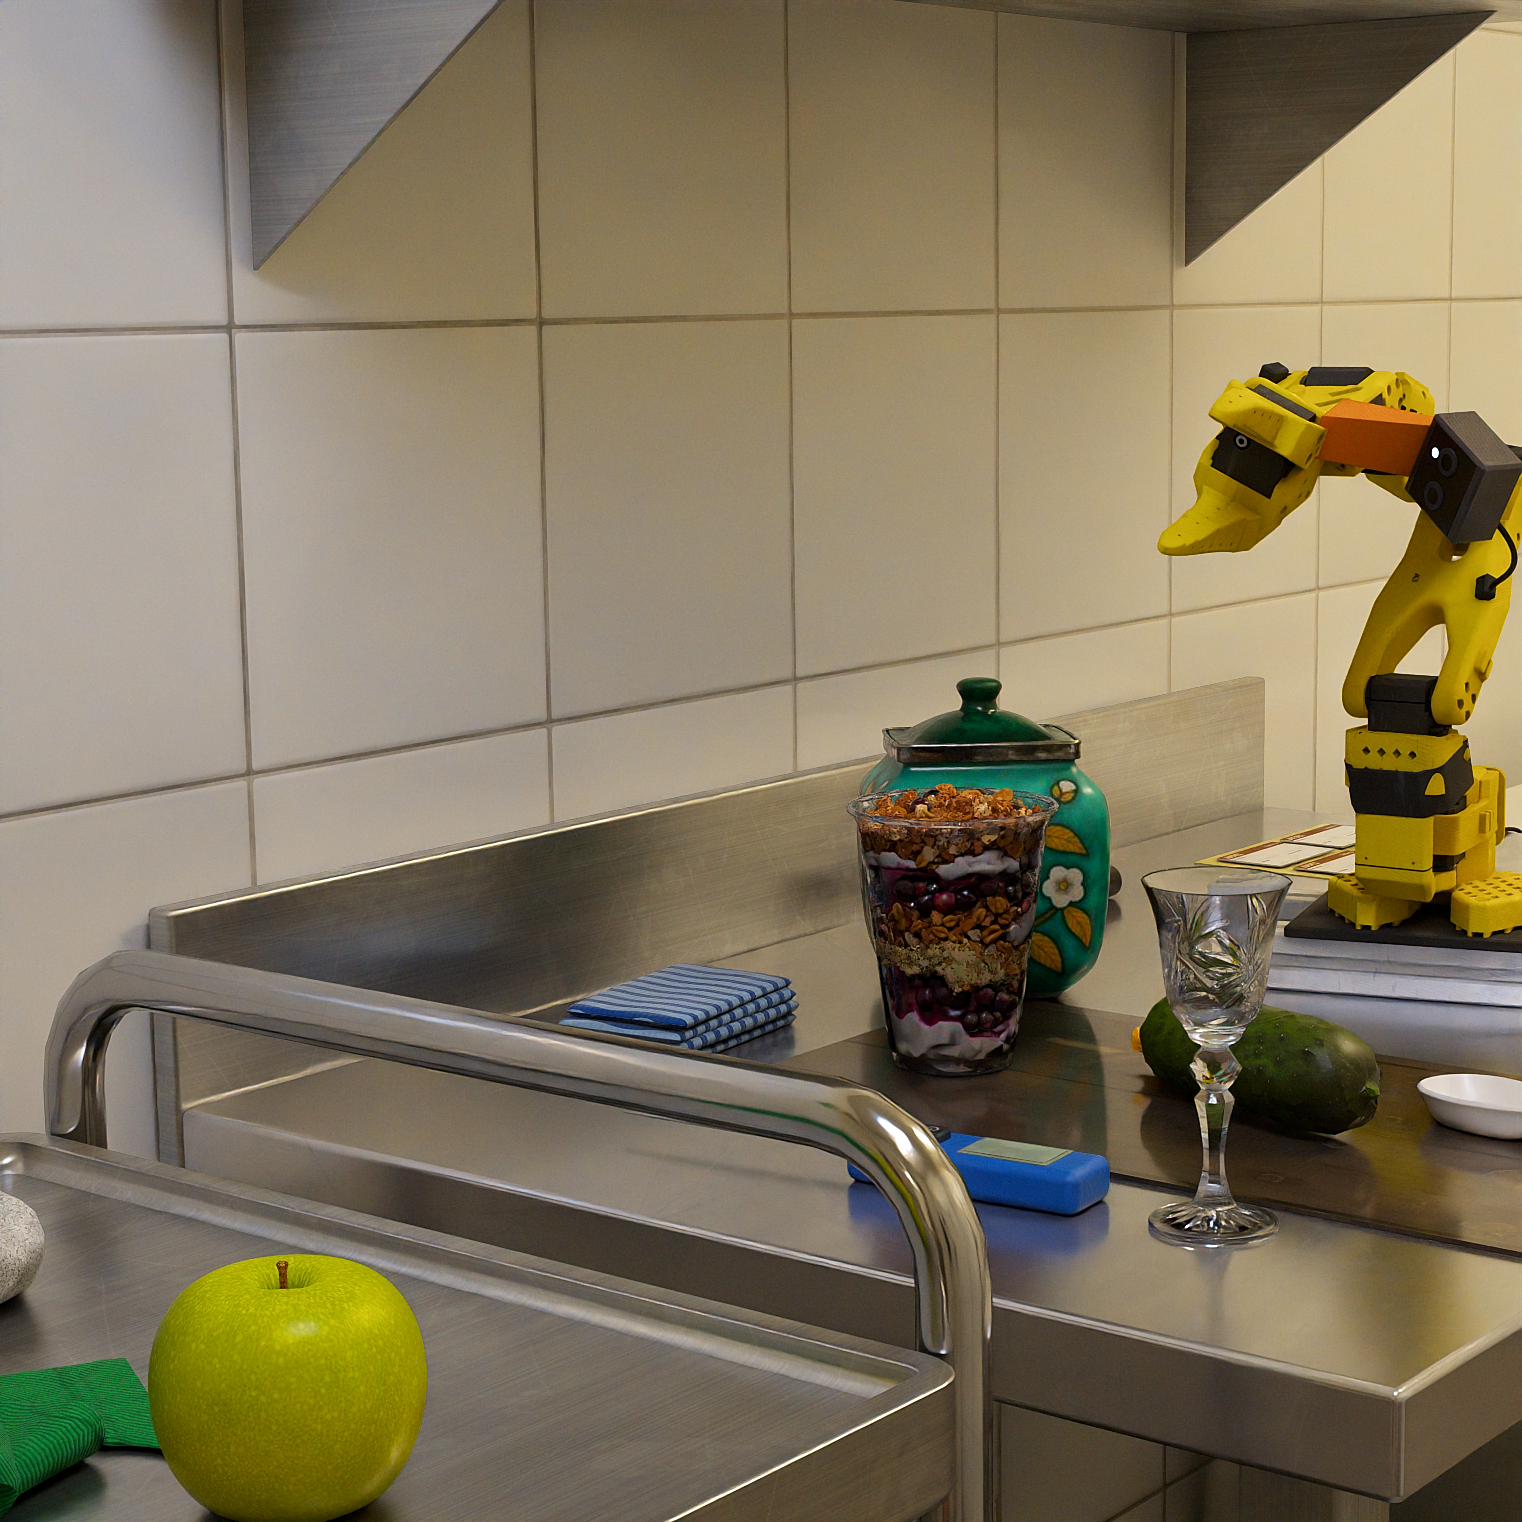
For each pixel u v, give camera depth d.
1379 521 2.256
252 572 1.394
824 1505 0.897
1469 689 1.480
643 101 1.577
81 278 1.304
